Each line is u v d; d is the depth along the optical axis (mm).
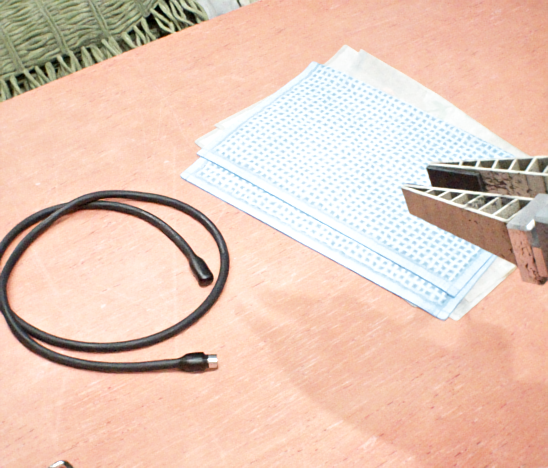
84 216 923
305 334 832
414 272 863
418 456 753
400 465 748
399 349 821
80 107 1026
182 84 1049
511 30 1113
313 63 1053
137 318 844
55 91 1044
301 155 959
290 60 1075
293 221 912
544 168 478
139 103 1029
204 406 785
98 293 862
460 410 780
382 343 825
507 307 849
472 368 807
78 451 758
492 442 760
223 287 860
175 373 806
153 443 763
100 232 910
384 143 970
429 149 964
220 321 841
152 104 1028
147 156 976
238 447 760
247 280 871
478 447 758
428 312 844
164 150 982
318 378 802
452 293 849
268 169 949
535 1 1153
